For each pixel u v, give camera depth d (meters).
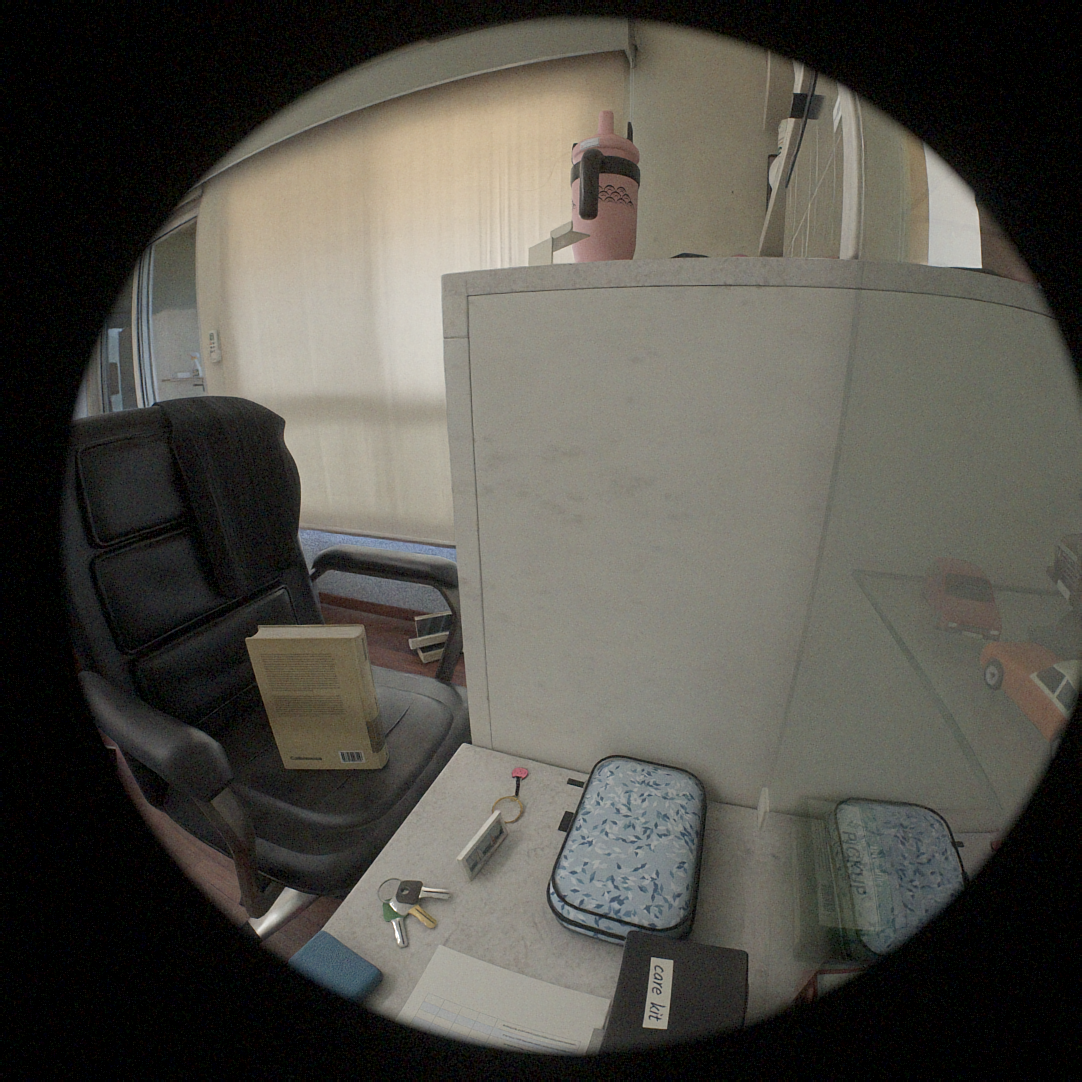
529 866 0.413
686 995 0.244
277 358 1.933
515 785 0.510
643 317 0.372
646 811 0.419
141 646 0.628
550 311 0.392
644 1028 0.223
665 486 0.409
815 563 0.391
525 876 0.403
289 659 0.633
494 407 0.433
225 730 0.776
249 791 0.642
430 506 1.920
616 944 0.336
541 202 1.439
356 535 2.078
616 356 0.388
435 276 1.621
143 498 0.637
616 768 0.475
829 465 0.364
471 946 0.337
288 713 0.661
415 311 1.681
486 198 1.483
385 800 0.656
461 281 0.406
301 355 1.887
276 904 0.754
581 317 0.386
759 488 0.386
